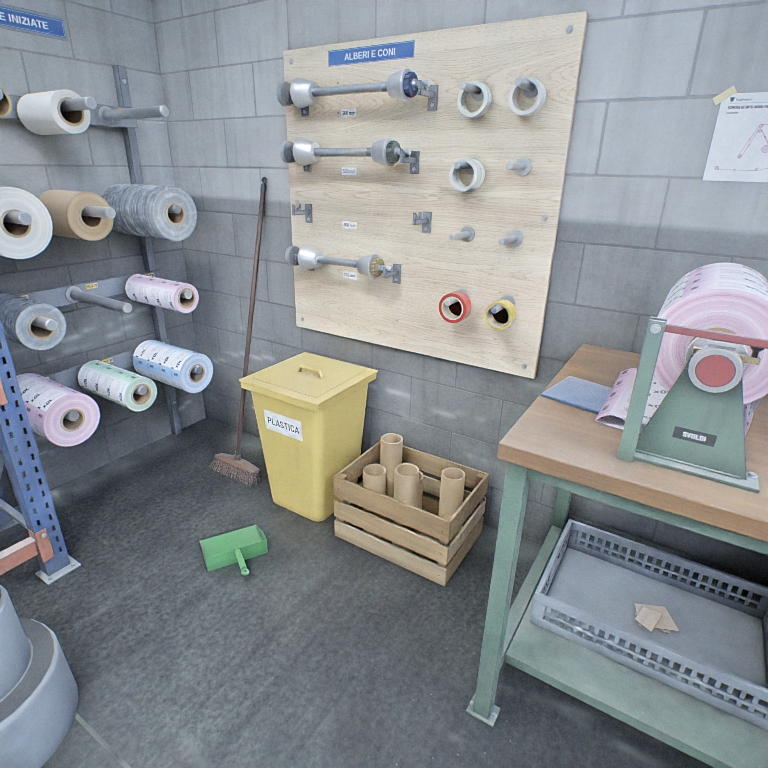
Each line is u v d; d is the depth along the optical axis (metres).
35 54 1.898
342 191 1.972
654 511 0.945
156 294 2.232
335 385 1.985
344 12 1.759
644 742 1.335
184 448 2.695
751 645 1.396
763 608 1.470
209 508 2.226
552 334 1.732
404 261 1.924
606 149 1.468
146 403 2.173
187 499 2.283
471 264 1.783
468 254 1.777
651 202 1.451
